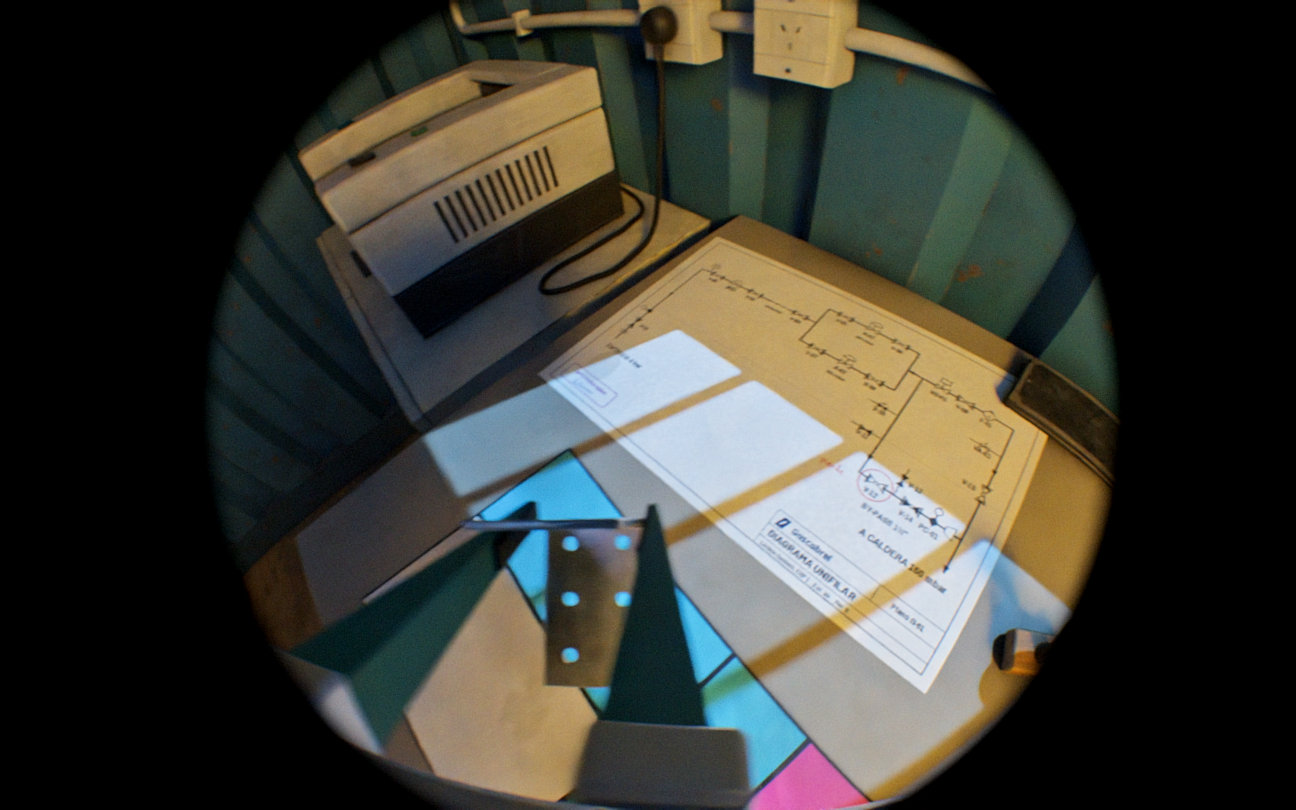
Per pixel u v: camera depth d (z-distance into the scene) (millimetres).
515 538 127
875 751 211
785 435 343
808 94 401
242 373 881
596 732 51
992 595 250
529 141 459
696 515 313
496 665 265
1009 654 216
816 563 282
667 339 423
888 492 304
